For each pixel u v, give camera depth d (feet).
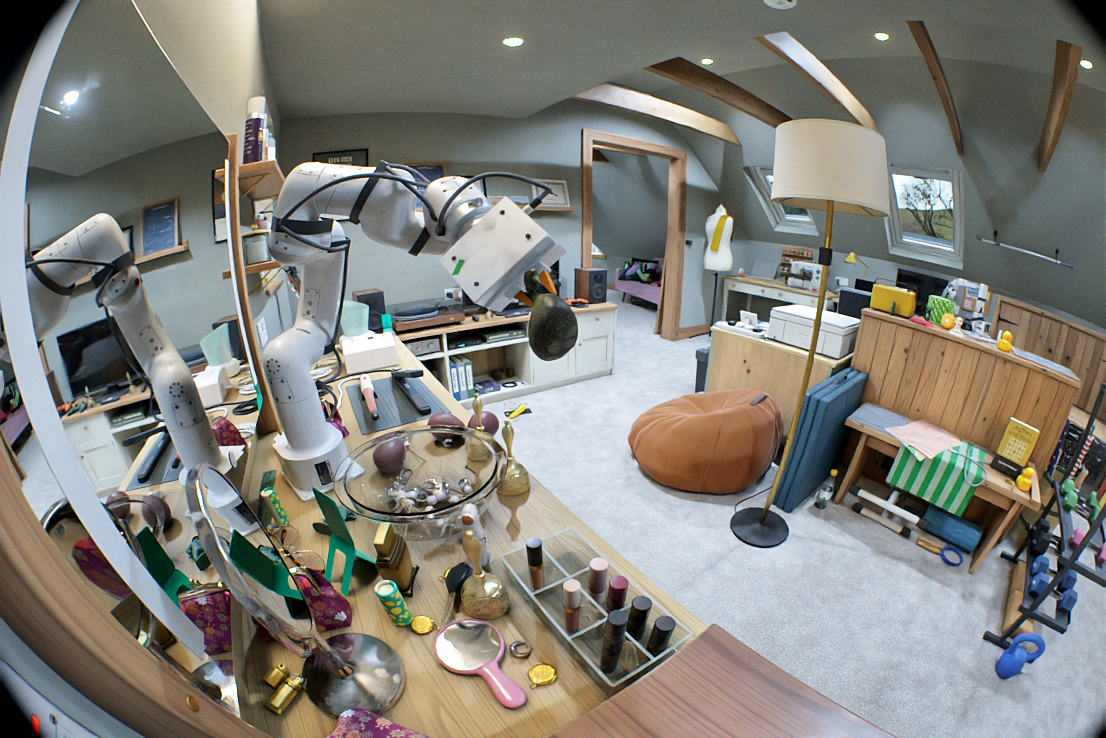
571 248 10.137
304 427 1.824
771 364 6.484
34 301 0.221
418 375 2.769
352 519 1.740
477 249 1.447
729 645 0.763
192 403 1.054
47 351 0.272
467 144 7.612
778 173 3.076
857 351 5.438
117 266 0.547
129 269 0.618
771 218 12.293
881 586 3.460
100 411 0.455
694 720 0.579
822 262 3.377
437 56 4.145
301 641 0.583
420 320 7.211
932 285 8.360
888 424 4.481
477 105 6.745
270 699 0.711
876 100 5.249
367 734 0.635
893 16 1.675
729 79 7.382
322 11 2.200
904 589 3.301
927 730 1.456
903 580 3.439
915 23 1.611
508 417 8.116
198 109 0.916
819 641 2.977
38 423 0.230
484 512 1.869
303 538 1.559
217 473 0.707
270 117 4.019
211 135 1.188
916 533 4.157
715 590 3.906
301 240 1.431
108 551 0.349
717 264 11.986
